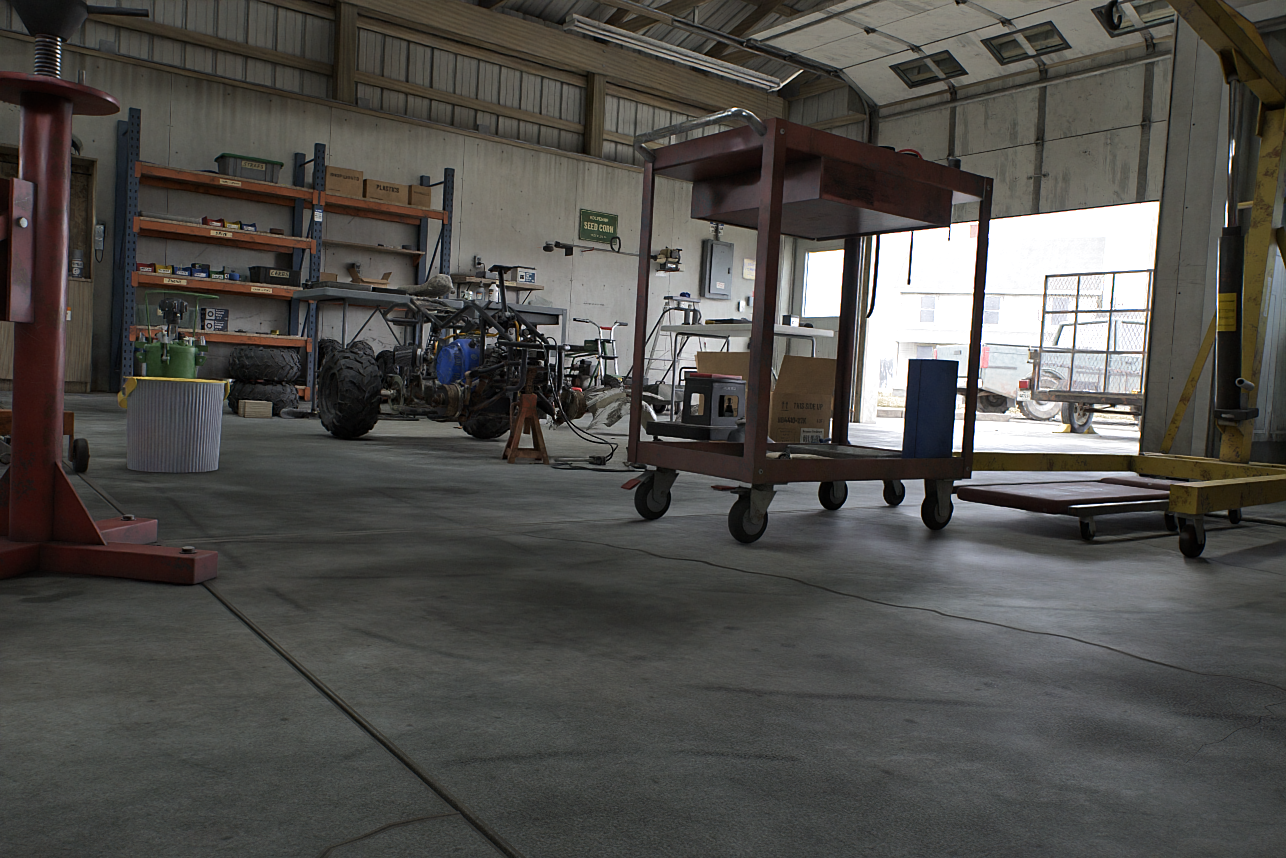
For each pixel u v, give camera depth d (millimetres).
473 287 9008
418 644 1161
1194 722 1038
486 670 1076
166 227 6946
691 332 7265
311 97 8016
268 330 7958
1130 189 7779
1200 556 2223
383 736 866
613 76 9716
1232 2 4387
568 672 1086
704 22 10030
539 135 9524
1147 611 1590
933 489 2416
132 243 6819
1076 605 1604
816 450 2492
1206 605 1667
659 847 692
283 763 799
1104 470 3323
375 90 8528
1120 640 1382
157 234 7358
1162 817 793
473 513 2239
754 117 1928
